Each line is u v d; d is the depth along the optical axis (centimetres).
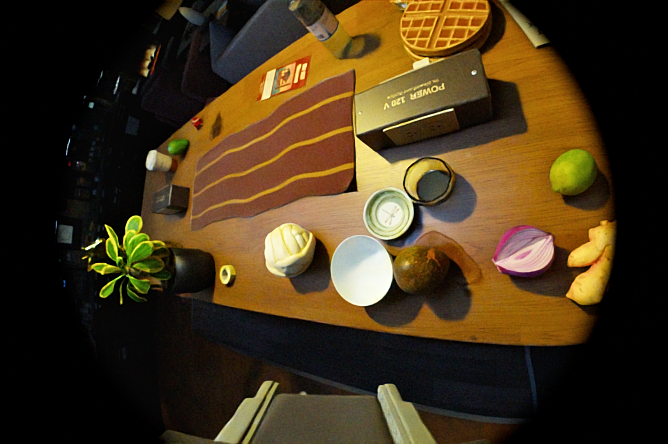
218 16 191.5
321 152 57.4
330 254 52.7
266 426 5.1
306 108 62.1
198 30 222.6
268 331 191.0
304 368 166.5
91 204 292.1
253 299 65.7
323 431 5.0
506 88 36.3
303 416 5.6
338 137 54.9
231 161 79.9
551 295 30.3
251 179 72.1
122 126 309.2
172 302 300.8
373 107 41.6
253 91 78.4
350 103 54.0
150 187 129.5
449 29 39.0
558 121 31.6
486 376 105.0
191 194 95.3
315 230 55.9
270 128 69.7
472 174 38.5
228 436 8.7
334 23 49.1
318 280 53.8
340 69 57.4
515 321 32.5
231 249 74.2
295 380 169.8
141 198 327.2
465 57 33.3
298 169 61.2
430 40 41.0
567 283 29.3
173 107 237.6
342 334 152.6
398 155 46.3
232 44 137.6
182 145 100.3
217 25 166.3
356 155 51.9
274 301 60.9
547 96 32.6
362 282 45.7
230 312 222.9
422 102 36.6
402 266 34.3
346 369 147.9
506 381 99.6
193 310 265.1
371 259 45.8
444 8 40.1
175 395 281.0
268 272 63.4
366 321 46.1
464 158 39.4
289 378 173.2
